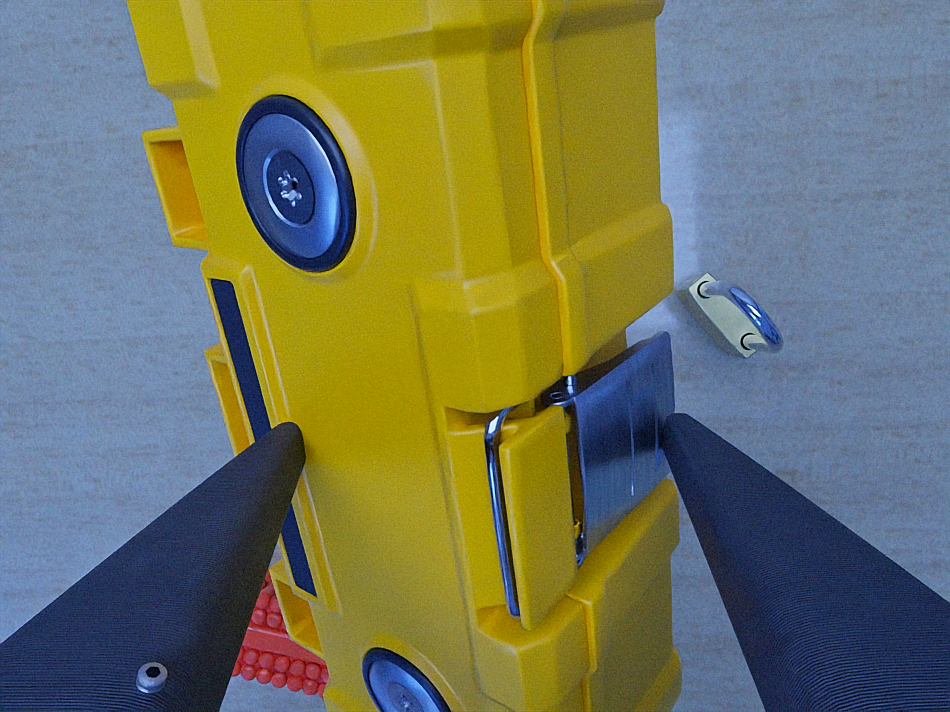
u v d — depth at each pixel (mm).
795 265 429
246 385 129
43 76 457
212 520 99
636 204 114
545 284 93
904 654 74
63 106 457
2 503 480
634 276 113
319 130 91
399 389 105
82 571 479
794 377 434
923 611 79
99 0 450
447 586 117
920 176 420
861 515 437
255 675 426
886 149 421
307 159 95
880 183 422
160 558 91
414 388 103
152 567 90
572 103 95
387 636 135
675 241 434
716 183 430
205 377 463
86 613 82
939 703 68
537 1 82
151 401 467
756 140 426
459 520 105
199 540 95
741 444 440
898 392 430
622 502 123
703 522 106
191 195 132
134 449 470
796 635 78
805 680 74
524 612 104
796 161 425
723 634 449
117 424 470
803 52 420
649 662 149
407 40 79
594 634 118
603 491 117
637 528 131
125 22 450
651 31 110
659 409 127
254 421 133
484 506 104
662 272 120
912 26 414
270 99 95
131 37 450
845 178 424
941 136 418
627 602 130
